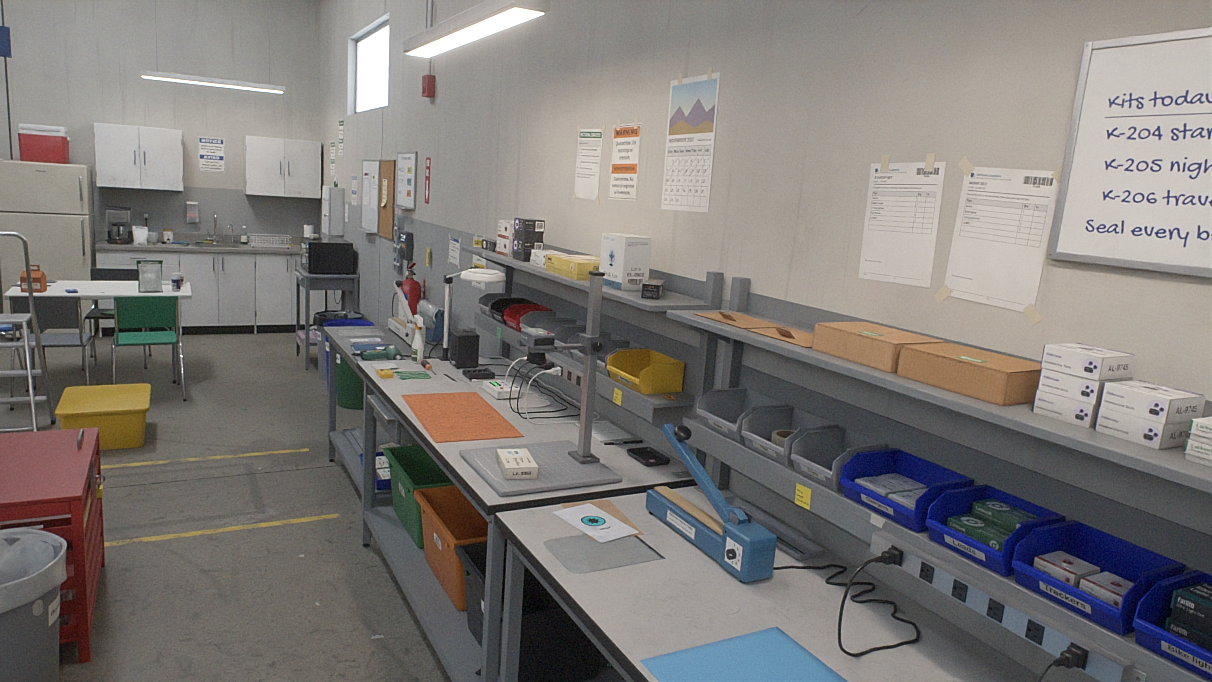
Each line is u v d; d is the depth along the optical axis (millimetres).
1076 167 1497
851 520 1772
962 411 1439
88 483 3029
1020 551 1445
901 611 1811
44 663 2505
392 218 6090
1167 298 1377
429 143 5232
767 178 2289
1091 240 1475
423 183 5378
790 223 2208
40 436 3299
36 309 5509
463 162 4640
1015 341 1627
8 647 2384
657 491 2242
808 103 2135
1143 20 1400
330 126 8386
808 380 2161
